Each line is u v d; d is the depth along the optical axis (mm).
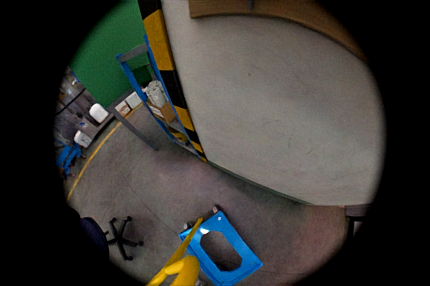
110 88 333
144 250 362
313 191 331
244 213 657
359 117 60
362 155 78
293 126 162
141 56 414
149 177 808
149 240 439
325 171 189
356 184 122
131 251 312
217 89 191
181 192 756
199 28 96
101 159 836
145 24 90
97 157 842
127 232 424
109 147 971
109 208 507
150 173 834
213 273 268
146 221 545
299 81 98
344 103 70
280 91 128
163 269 84
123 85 407
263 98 156
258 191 768
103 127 1229
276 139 218
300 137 170
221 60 134
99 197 535
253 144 288
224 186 805
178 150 1010
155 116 636
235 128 270
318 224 462
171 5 64
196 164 925
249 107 189
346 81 52
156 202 672
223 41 105
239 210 675
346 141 98
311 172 233
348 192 170
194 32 104
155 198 693
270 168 361
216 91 196
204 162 940
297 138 177
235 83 160
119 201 591
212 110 256
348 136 90
